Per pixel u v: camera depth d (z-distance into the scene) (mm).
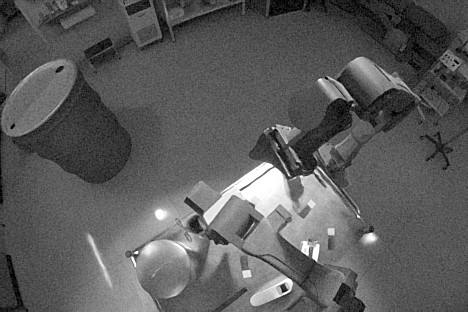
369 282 1324
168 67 2238
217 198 379
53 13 1549
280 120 1936
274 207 735
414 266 1353
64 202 1534
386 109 435
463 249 1378
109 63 2299
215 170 1709
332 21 2801
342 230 699
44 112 936
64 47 1940
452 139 1584
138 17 1970
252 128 1891
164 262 518
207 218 358
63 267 1297
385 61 2439
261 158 410
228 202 338
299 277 296
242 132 1871
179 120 1917
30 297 1146
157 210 1552
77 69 1121
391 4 2082
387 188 1657
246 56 2328
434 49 2343
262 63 2278
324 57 2377
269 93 2078
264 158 404
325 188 768
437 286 1260
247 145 1815
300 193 759
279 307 588
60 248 1361
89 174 1454
